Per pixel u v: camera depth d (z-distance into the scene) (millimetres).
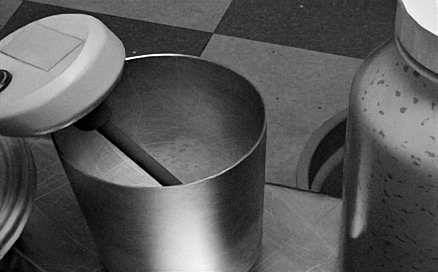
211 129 383
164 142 394
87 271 396
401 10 248
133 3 1780
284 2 1765
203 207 332
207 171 407
